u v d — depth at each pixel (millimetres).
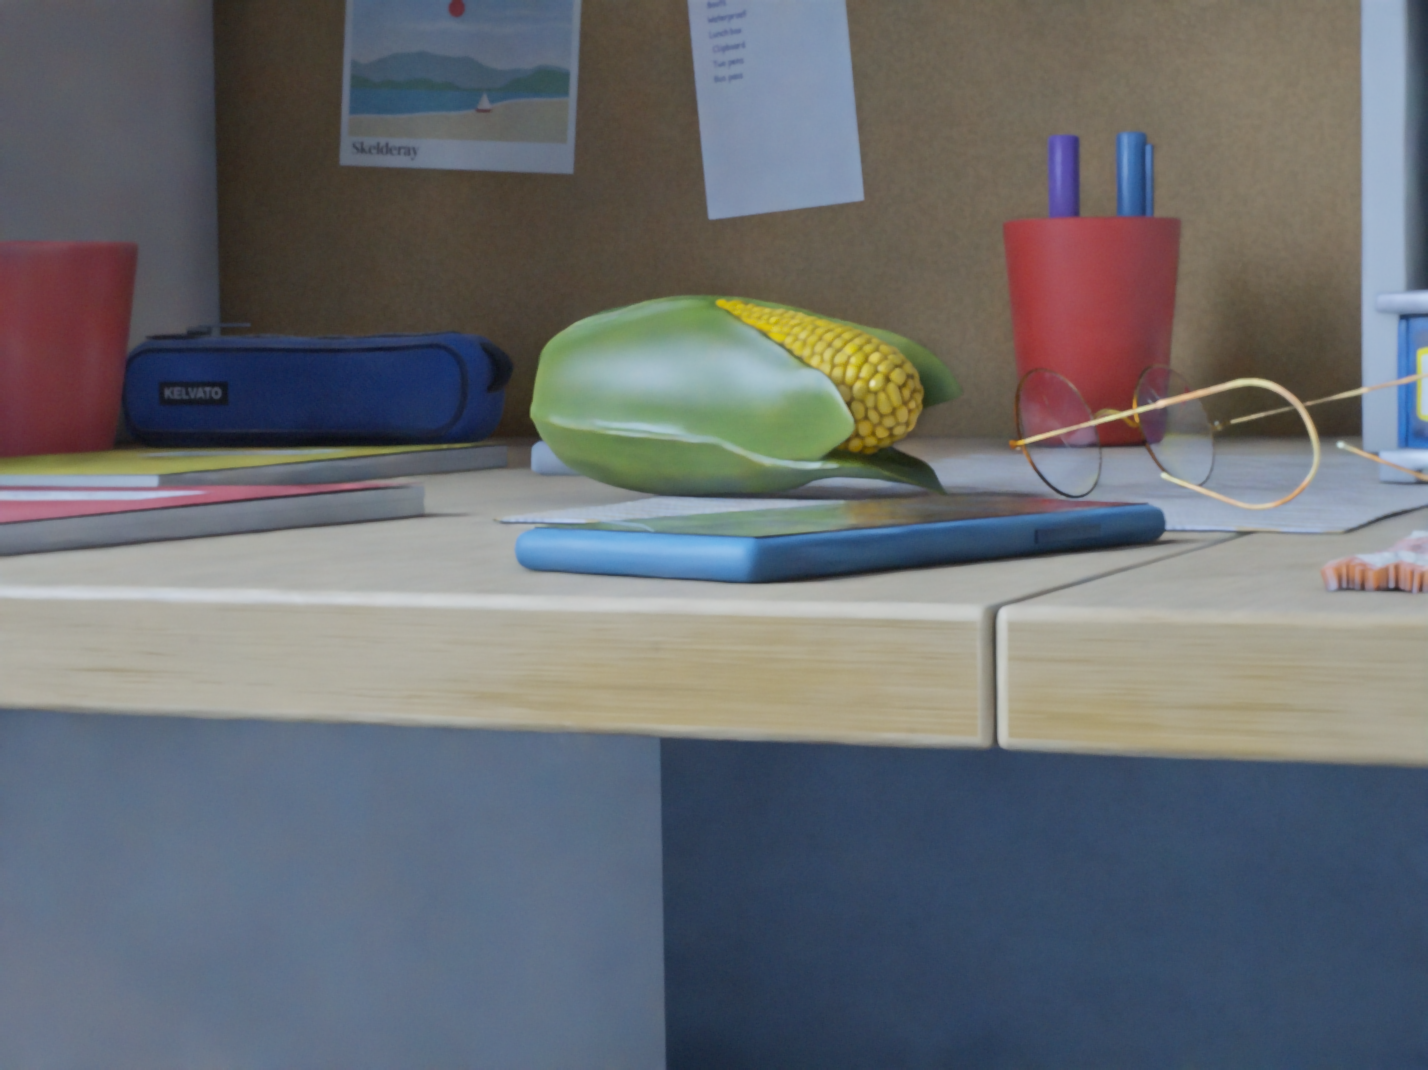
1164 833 1555
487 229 1605
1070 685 565
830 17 1522
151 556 738
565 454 951
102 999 845
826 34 1523
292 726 939
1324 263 1434
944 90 1501
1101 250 1316
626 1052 1172
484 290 1608
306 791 947
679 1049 1671
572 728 607
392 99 1621
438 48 1609
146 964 865
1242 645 552
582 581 642
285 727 935
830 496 938
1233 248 1450
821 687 585
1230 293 1452
